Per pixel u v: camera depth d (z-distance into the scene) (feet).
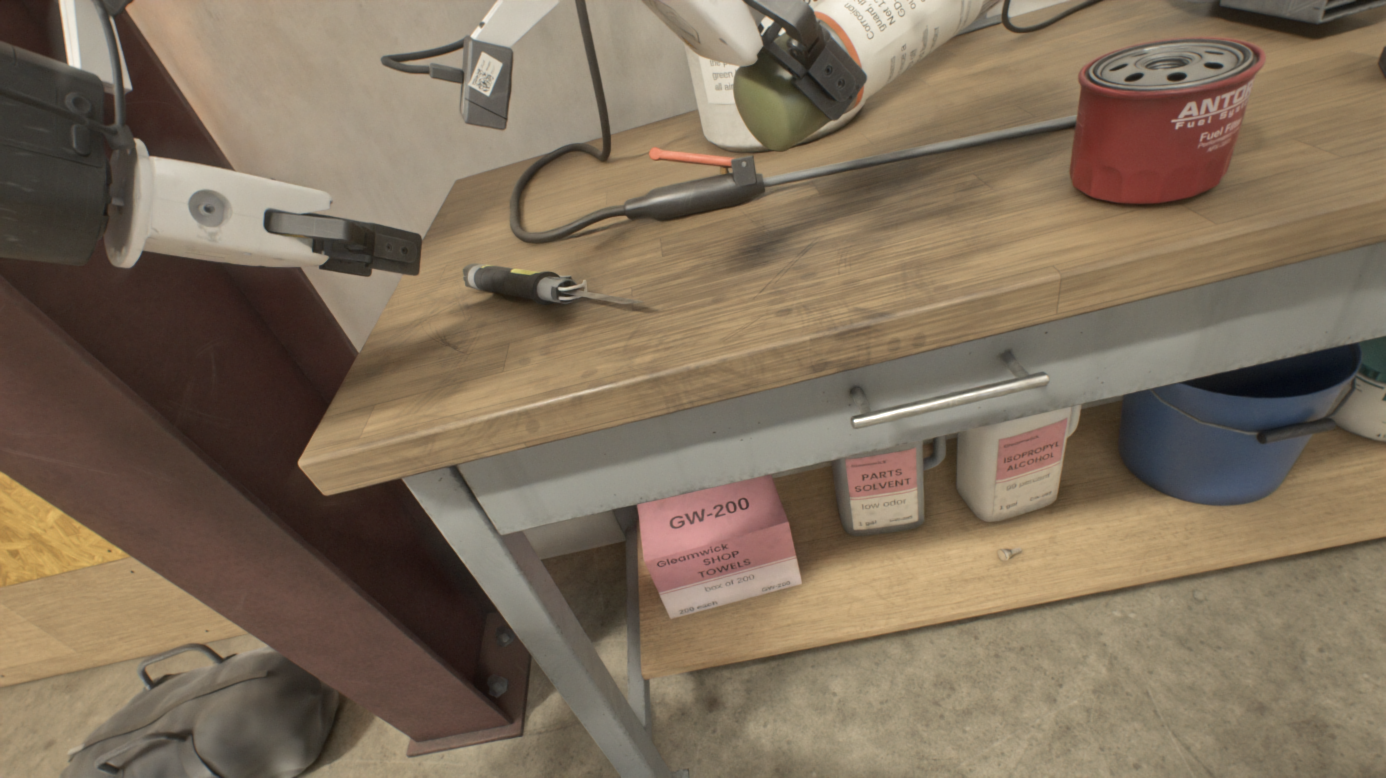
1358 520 3.214
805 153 2.316
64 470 2.292
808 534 3.990
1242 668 3.405
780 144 1.385
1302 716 3.185
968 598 3.421
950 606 3.413
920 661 3.855
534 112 3.163
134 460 2.287
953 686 3.702
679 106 3.184
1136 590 3.847
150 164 1.193
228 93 3.034
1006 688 3.623
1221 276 1.446
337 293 3.691
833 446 1.876
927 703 3.668
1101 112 1.458
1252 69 1.318
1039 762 3.319
